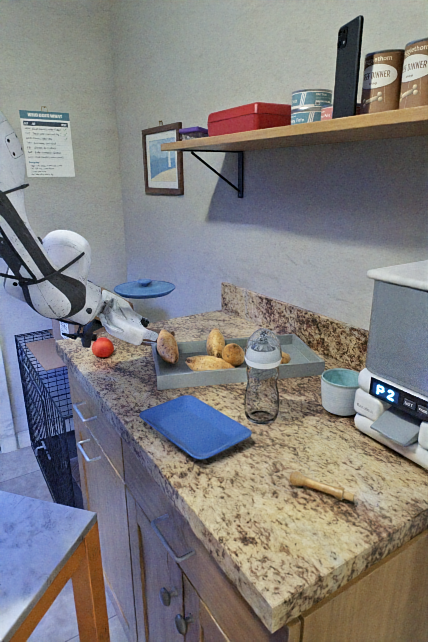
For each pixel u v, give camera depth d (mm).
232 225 1478
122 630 1387
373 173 983
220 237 1553
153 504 856
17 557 634
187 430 825
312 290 1209
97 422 1126
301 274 1235
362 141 993
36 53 1911
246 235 1422
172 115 1694
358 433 820
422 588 681
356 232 1050
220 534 592
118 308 962
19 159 666
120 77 2039
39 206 2076
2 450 2283
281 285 1316
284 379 1040
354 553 560
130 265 2332
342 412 867
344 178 1053
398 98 773
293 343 1226
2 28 1825
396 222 955
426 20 830
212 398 954
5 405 2219
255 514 626
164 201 1873
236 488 679
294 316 1258
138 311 2346
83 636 765
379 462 737
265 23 1189
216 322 1448
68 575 654
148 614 1048
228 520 616
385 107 775
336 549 567
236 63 1320
